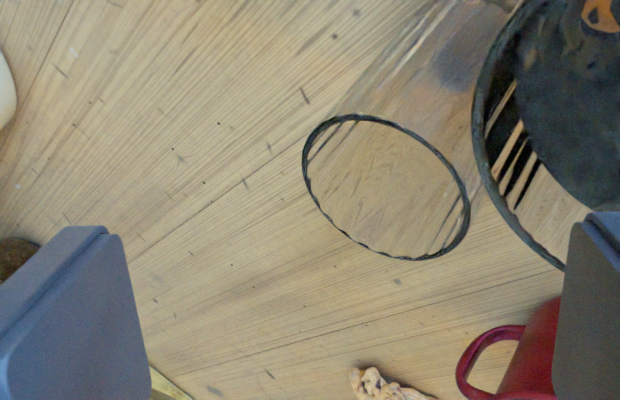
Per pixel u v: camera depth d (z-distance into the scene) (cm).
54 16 40.1
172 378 80.2
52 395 7.7
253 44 34.5
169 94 40.7
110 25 38.4
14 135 53.3
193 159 44.6
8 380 6.7
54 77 44.8
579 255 9.4
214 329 63.8
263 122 38.7
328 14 31.1
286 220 44.9
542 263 36.9
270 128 38.8
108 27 38.7
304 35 32.6
